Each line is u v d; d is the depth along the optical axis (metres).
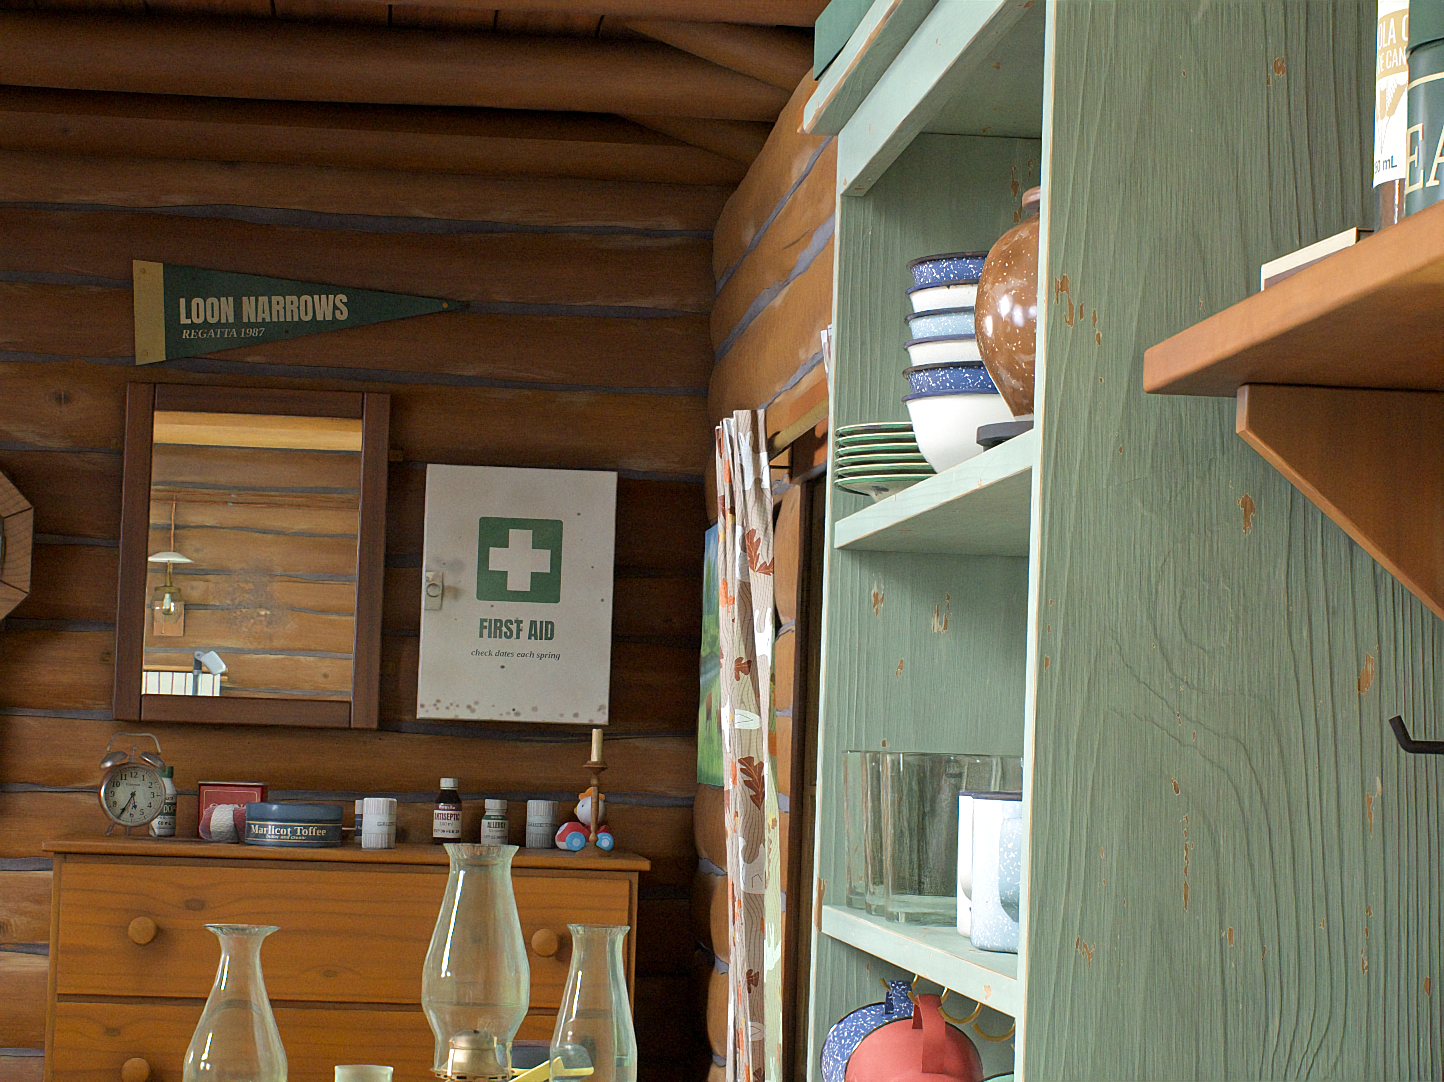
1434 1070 1.577
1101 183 1.585
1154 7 1.592
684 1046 5.709
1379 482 1.492
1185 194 1.588
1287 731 1.579
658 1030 5.702
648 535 5.745
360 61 5.010
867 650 2.325
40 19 4.978
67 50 4.970
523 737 5.716
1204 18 1.593
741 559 3.985
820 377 4.269
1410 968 1.579
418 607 5.702
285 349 5.706
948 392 2.002
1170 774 1.573
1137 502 1.578
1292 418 1.490
